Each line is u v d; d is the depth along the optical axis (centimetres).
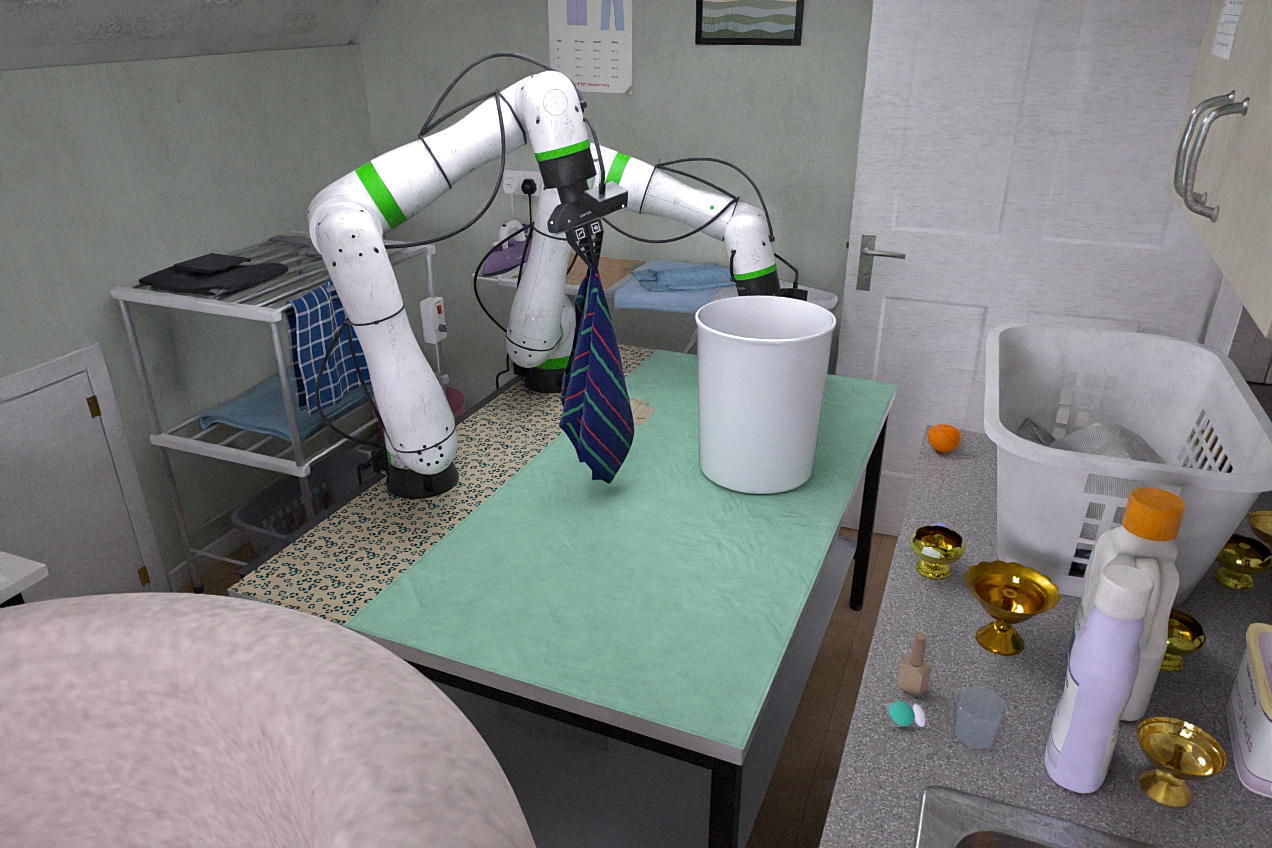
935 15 240.8
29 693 109.6
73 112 229.8
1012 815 95.9
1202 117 130.3
